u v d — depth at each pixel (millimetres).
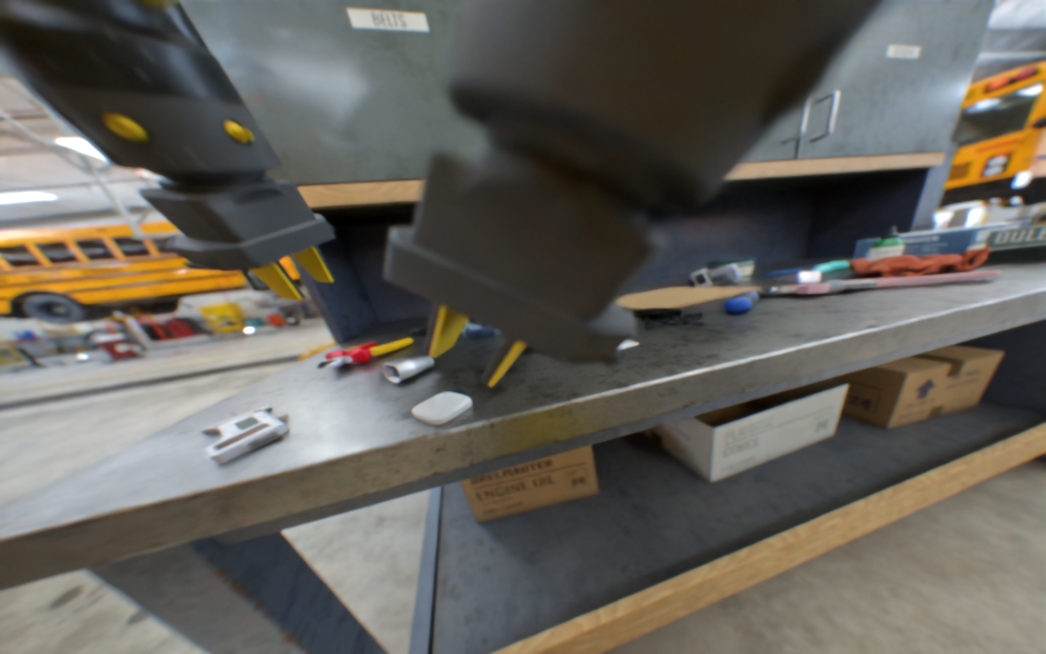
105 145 140
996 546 591
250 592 196
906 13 629
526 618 449
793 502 587
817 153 692
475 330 414
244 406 260
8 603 757
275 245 211
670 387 203
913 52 666
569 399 188
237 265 195
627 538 557
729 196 998
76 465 1506
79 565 138
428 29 434
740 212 1033
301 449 169
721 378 214
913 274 454
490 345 374
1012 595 512
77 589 772
